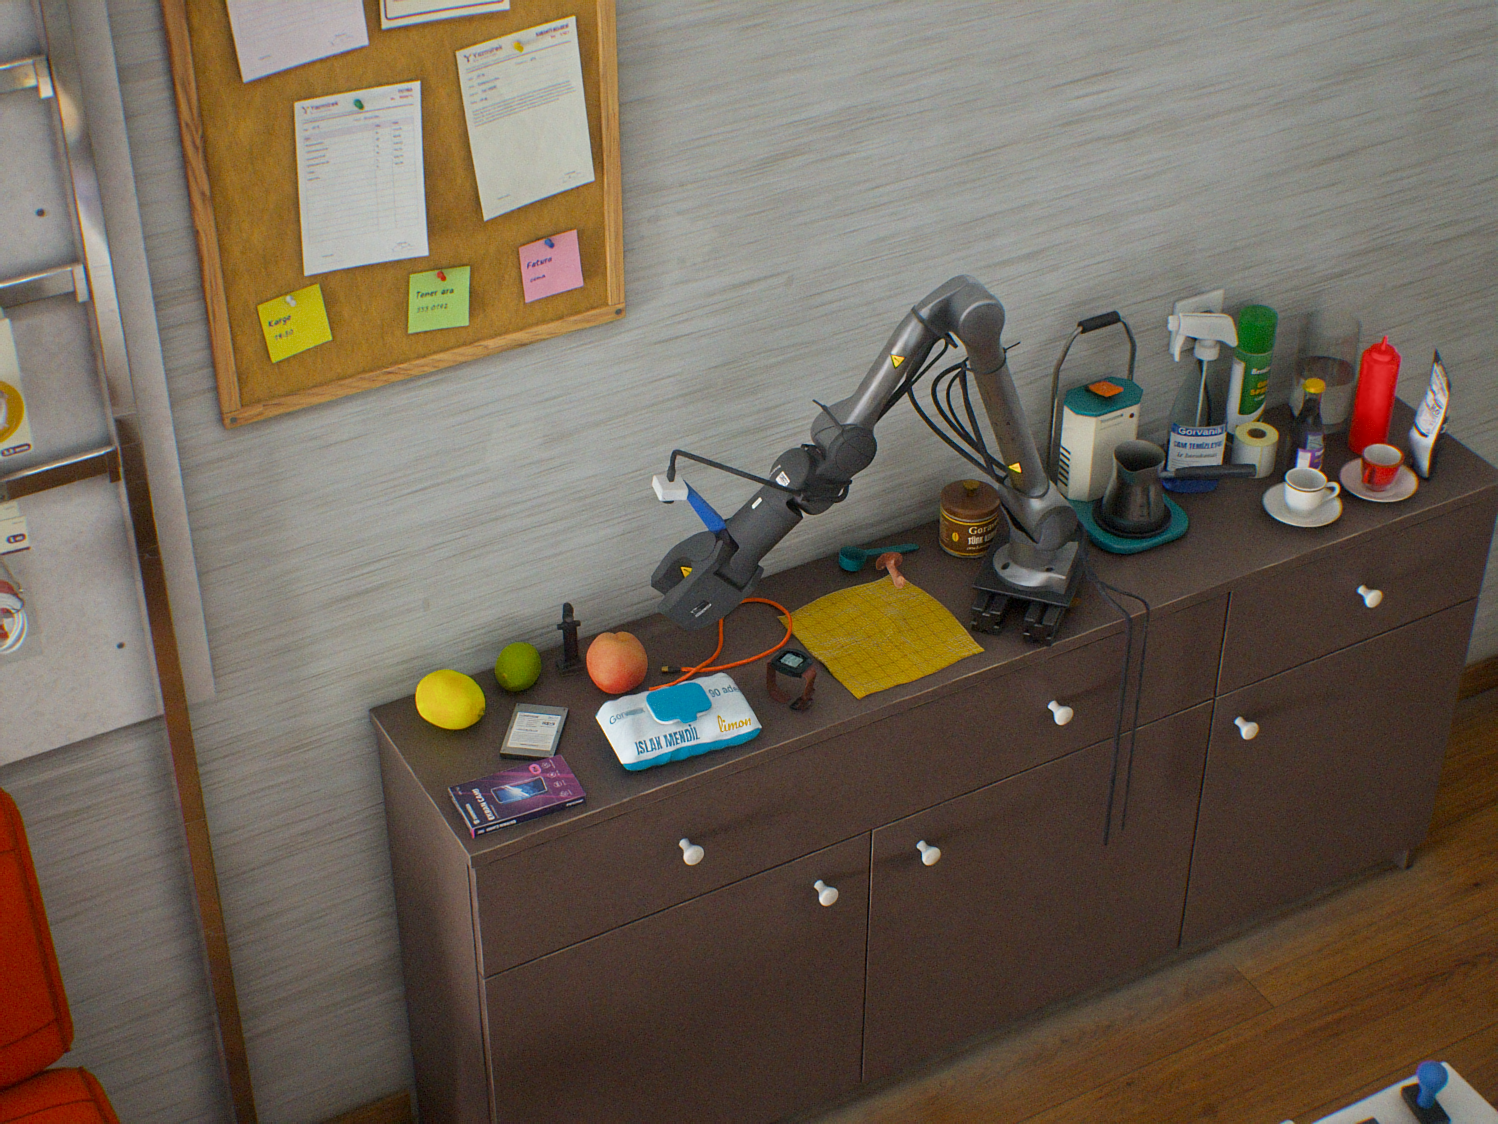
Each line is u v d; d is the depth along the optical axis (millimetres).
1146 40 3381
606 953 3335
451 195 2967
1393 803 4072
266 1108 3647
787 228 3252
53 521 2927
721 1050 3563
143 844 3275
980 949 3736
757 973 3511
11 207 2695
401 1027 3695
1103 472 3654
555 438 3250
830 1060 3701
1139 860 3813
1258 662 3694
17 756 3079
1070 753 3595
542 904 3225
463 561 3284
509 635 3391
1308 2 3489
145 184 2779
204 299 2885
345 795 3400
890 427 3531
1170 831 3812
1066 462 3651
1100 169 3465
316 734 3319
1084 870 3758
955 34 3218
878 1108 3829
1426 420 3704
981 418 3610
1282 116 3582
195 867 3272
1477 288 3998
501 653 3337
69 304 2789
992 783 3545
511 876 3170
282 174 2844
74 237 2749
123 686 3100
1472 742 4495
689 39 3025
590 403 3247
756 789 3307
